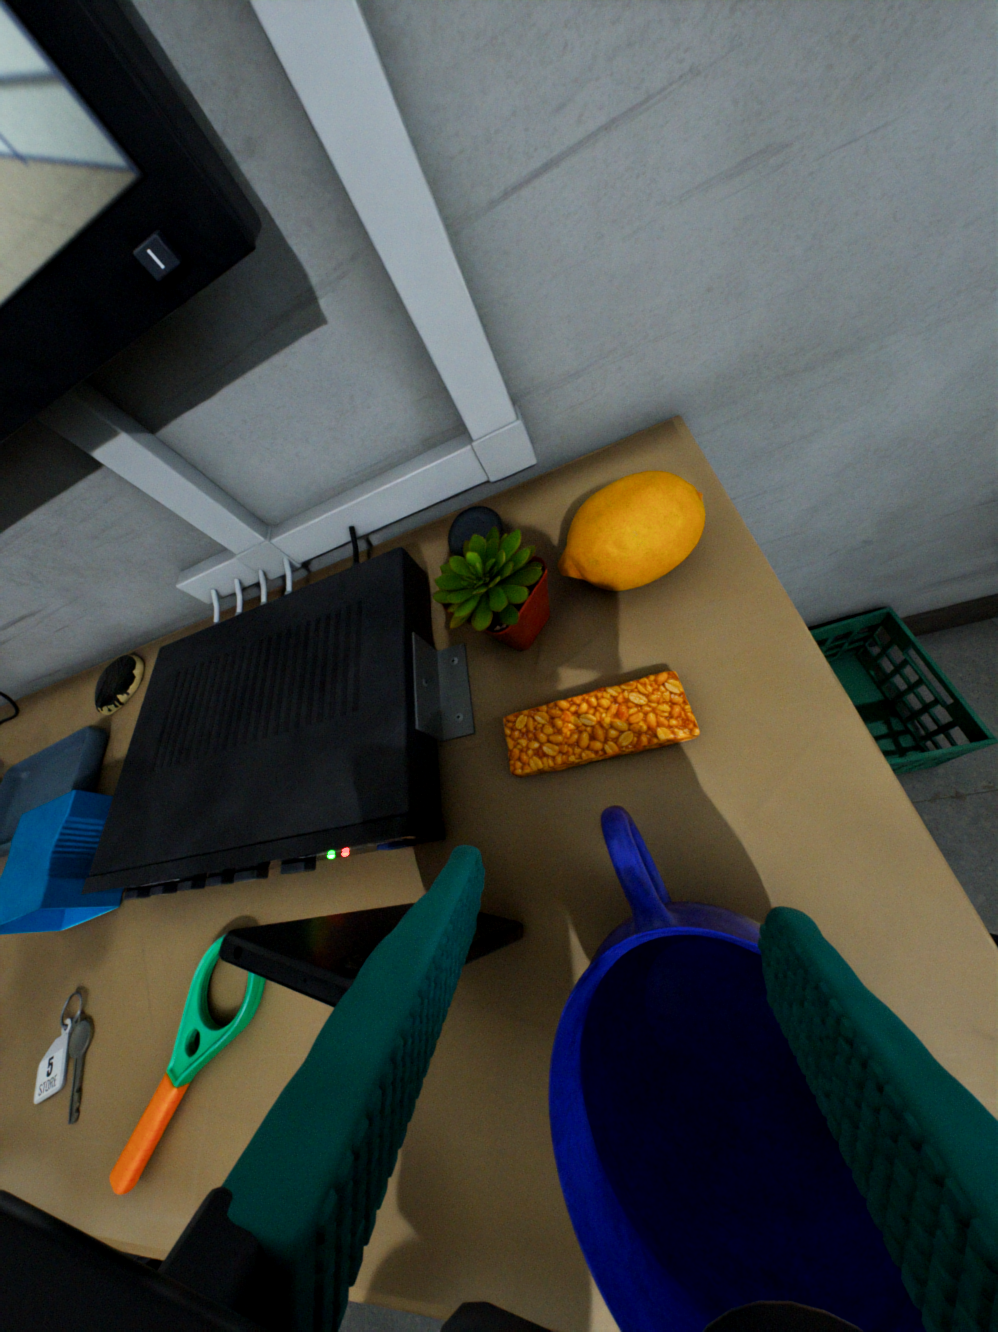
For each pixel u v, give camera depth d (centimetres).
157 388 31.2
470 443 35.8
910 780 75.5
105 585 48.2
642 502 26.1
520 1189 20.5
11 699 61.1
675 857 23.6
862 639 82.3
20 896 35.1
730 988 20.2
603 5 19.5
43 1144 31.9
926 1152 5.1
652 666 28.6
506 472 38.1
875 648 86.0
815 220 27.0
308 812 28.6
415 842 28.2
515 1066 22.5
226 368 30.6
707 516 31.7
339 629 35.2
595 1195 12.1
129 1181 27.0
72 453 34.7
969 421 41.8
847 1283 12.1
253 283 26.7
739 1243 14.0
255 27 19.0
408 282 25.7
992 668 77.5
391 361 31.4
